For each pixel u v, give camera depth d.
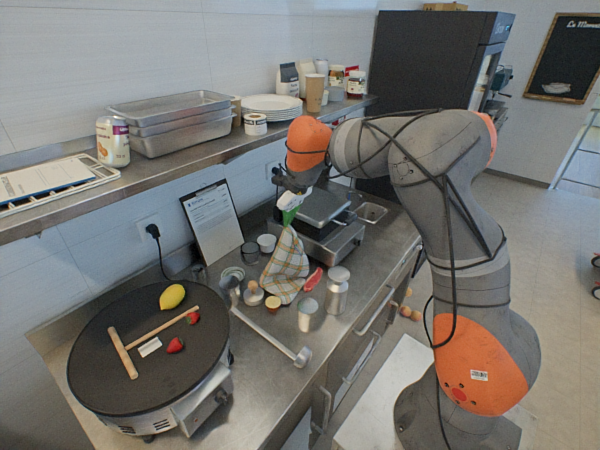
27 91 0.713
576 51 3.226
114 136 0.701
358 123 0.639
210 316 0.873
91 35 0.770
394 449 0.773
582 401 1.720
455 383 0.542
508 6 3.413
